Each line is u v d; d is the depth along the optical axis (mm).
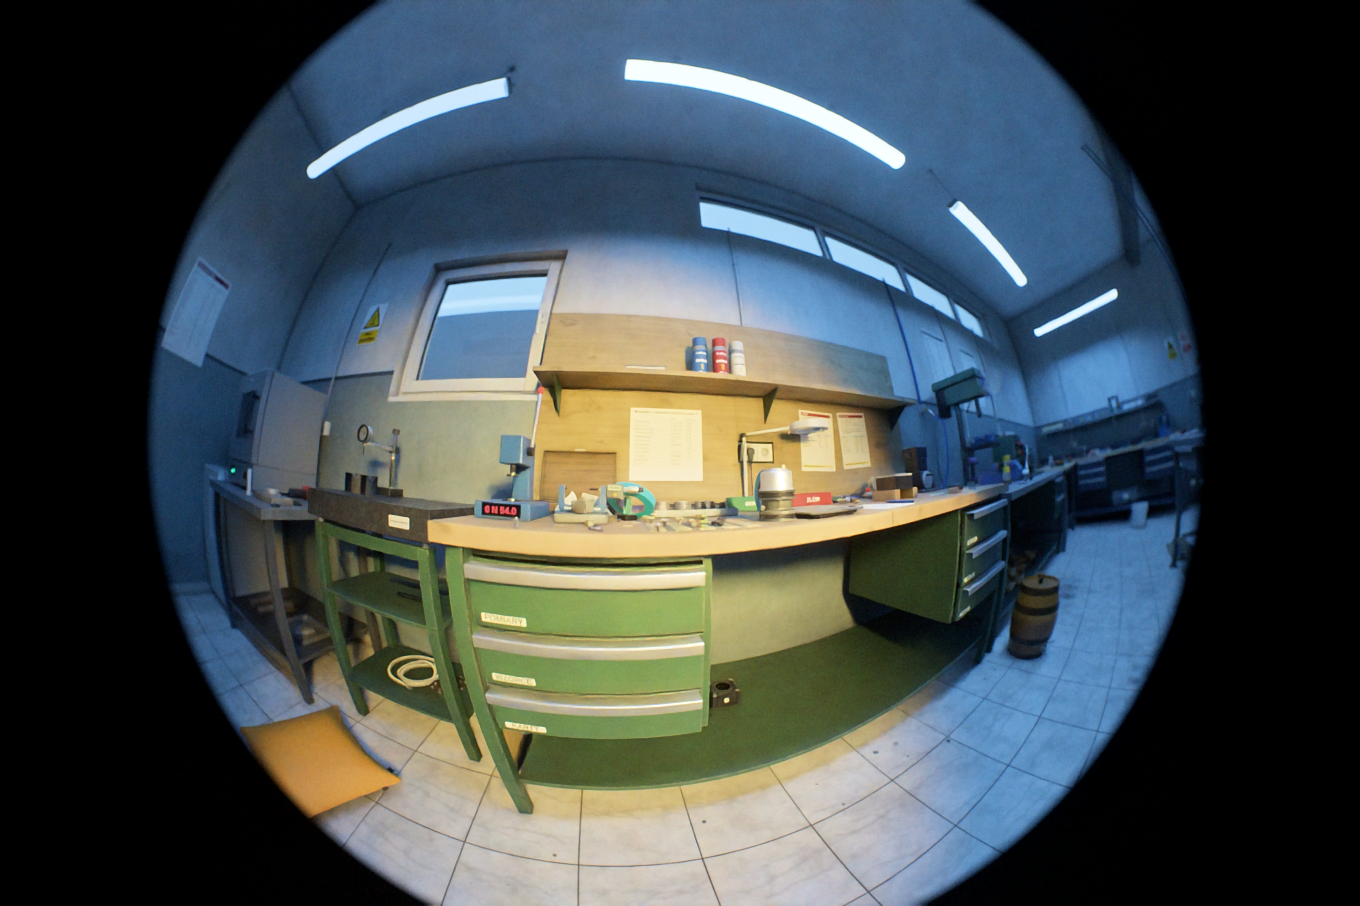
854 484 1346
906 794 215
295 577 635
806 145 1360
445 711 468
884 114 866
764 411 1308
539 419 1133
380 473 959
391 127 431
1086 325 1103
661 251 1445
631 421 1201
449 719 442
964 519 670
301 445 677
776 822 286
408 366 1126
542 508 675
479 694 368
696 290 1427
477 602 409
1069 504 1431
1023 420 2211
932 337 1831
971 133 600
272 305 577
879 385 1512
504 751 341
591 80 888
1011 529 1694
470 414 1110
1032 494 1267
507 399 1159
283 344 796
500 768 315
